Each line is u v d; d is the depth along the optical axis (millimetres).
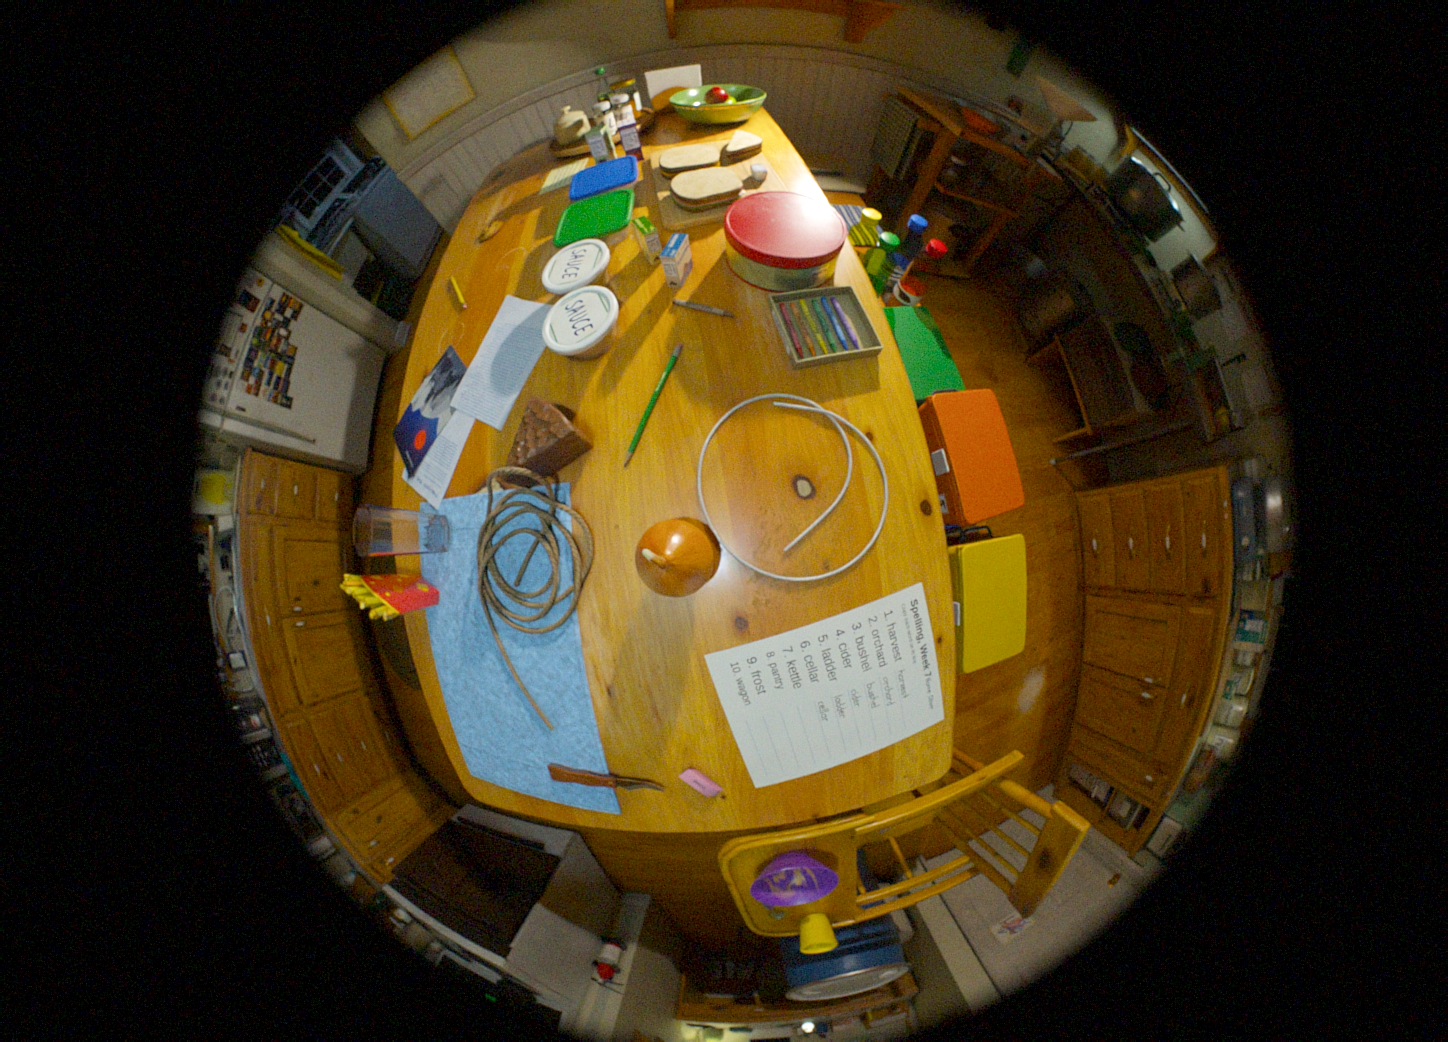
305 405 584
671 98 384
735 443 397
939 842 999
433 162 365
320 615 674
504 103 300
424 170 370
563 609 374
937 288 1239
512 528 382
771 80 486
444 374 405
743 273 400
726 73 447
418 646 367
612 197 394
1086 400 891
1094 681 870
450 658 363
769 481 393
